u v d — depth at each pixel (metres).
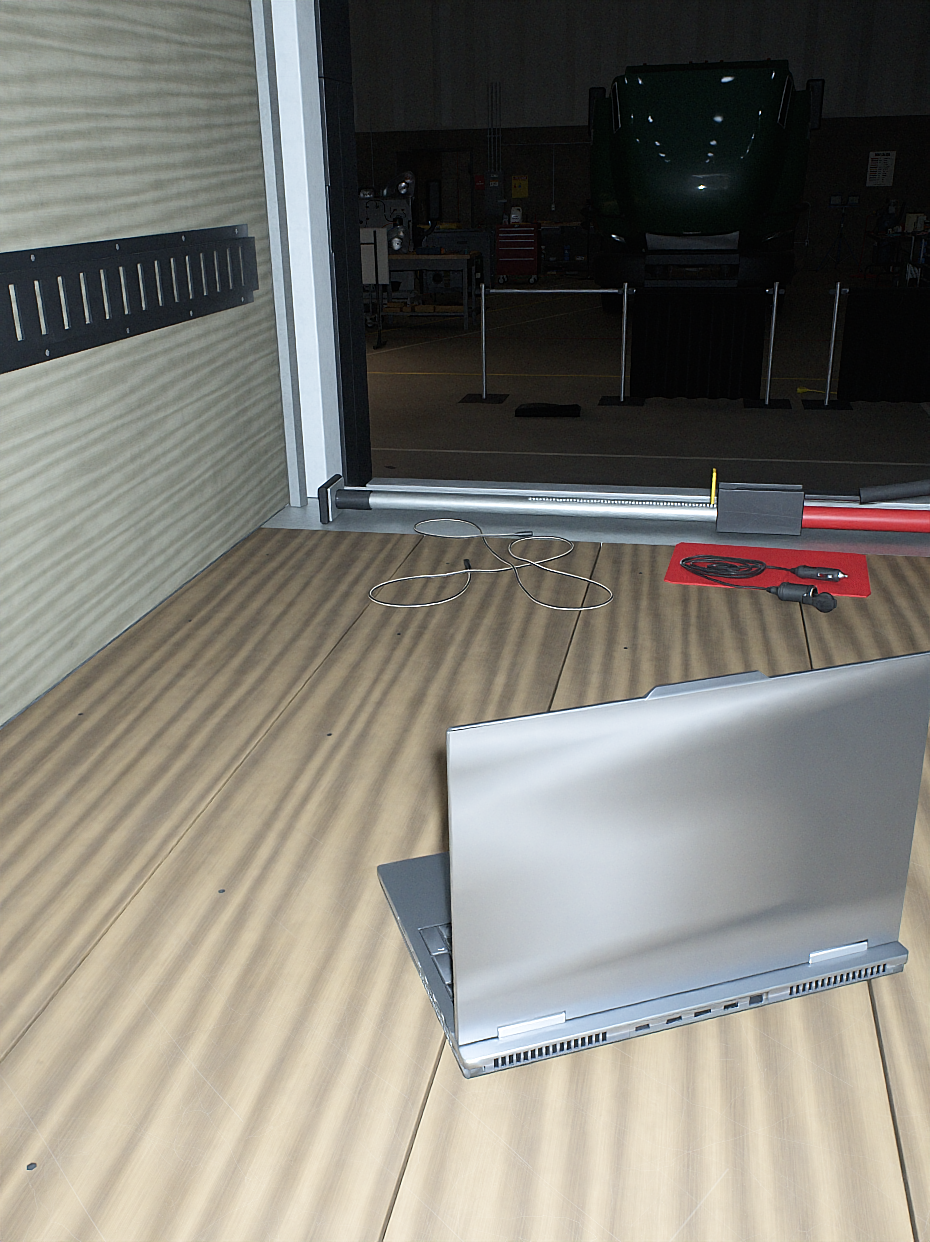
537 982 0.784
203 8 1.703
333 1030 0.834
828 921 0.848
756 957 0.839
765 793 0.787
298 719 1.313
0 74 1.236
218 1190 0.704
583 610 1.620
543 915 0.766
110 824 1.107
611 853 0.765
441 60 20.622
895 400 8.672
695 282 13.609
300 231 2.028
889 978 0.874
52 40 1.328
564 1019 0.803
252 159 1.915
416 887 0.968
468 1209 0.687
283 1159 0.725
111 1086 0.787
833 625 1.547
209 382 1.802
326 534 1.990
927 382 8.624
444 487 2.356
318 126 2.032
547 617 1.597
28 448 1.330
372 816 1.111
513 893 0.752
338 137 2.126
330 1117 0.757
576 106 20.427
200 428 1.780
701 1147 0.727
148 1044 0.824
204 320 1.771
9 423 1.290
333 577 1.776
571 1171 0.712
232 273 1.830
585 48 20.050
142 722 1.314
